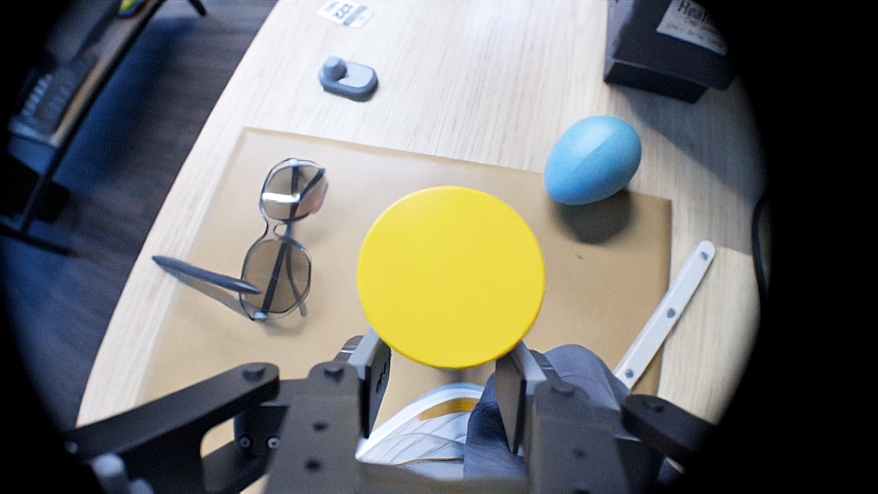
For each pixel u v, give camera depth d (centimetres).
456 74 32.1
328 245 28.6
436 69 32.7
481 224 9.0
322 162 31.3
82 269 129.6
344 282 27.4
